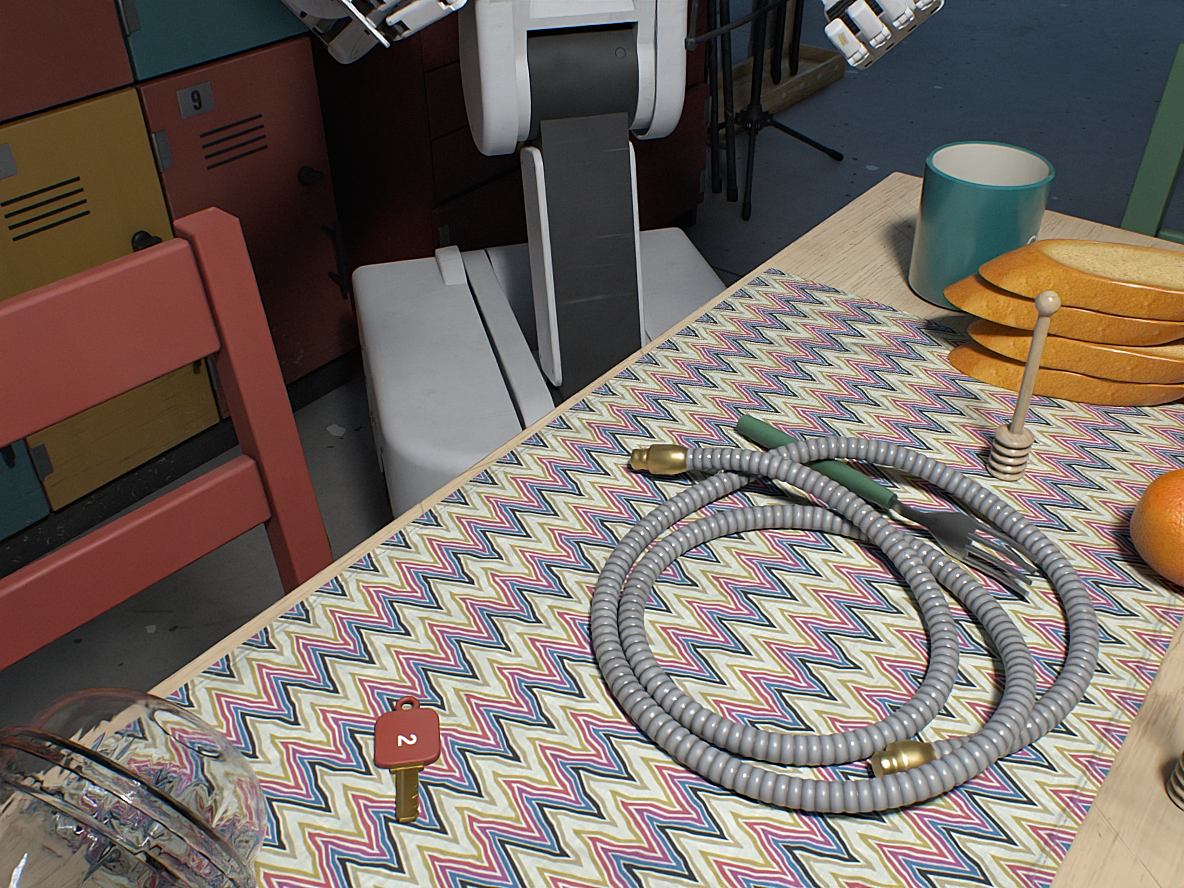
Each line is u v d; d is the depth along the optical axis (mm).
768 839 425
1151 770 451
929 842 423
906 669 494
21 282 1459
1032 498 592
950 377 689
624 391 678
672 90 1164
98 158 1482
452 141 1858
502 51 1097
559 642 509
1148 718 473
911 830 428
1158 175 997
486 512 585
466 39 1163
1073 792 441
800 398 671
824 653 502
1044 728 456
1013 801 438
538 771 451
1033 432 641
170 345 672
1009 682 462
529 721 472
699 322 746
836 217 883
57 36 1381
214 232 667
